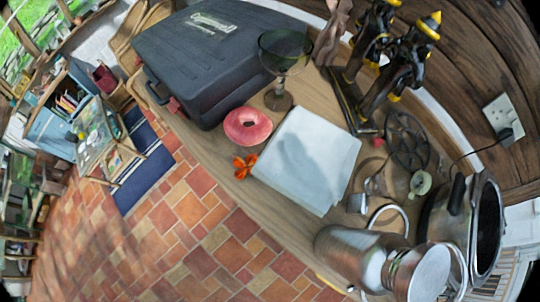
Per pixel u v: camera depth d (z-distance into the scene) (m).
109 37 1.040
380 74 0.244
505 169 0.144
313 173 0.301
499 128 0.140
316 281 0.915
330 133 0.324
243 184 0.301
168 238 1.010
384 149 0.330
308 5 0.384
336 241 0.188
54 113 0.731
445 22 0.153
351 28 0.356
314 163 0.308
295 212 0.283
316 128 0.330
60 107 0.791
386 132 0.323
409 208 0.277
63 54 0.693
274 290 0.895
